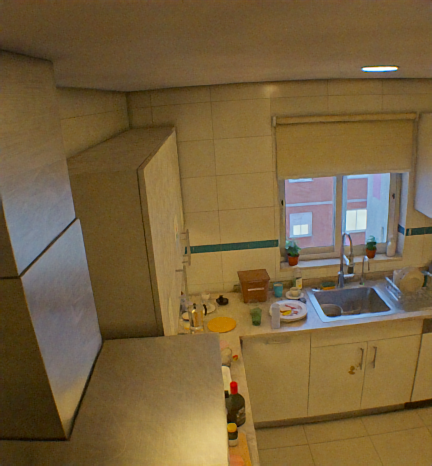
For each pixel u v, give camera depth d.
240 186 2.847
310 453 2.600
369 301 2.983
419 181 2.798
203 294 3.000
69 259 0.671
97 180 1.037
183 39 0.576
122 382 0.752
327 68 1.471
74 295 0.679
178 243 1.972
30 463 0.542
